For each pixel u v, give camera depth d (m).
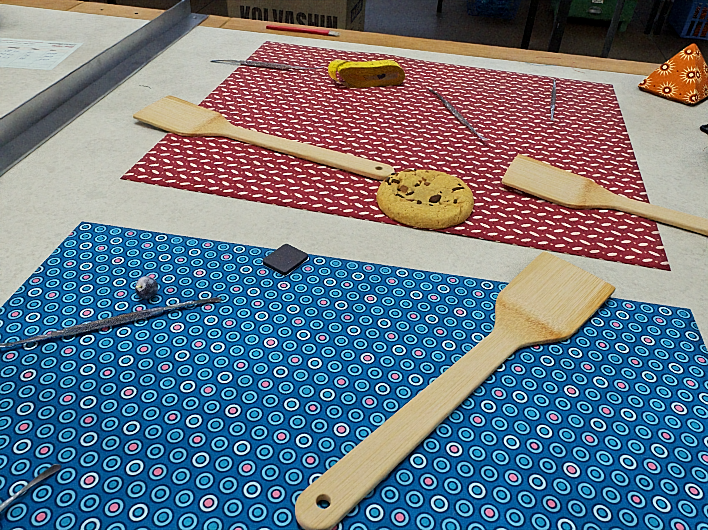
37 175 0.565
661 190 0.598
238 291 0.448
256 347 0.404
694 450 0.356
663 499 0.330
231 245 0.492
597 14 3.985
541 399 0.381
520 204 0.563
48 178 0.561
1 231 0.494
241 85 0.753
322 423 0.359
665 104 0.772
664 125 0.721
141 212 0.525
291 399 0.371
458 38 3.765
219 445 0.343
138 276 0.456
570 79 0.824
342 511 0.309
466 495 0.326
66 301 0.431
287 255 0.478
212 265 0.471
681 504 0.328
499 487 0.331
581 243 0.518
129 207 0.530
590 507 0.324
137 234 0.498
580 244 0.517
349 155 0.607
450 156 0.631
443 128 0.683
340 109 0.711
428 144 0.651
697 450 0.356
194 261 0.473
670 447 0.357
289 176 0.583
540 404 0.378
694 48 0.768
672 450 0.355
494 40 3.768
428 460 0.342
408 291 0.457
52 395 0.365
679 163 0.646
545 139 0.674
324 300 0.445
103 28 0.900
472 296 0.456
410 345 0.413
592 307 0.442
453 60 0.863
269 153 0.618
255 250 0.488
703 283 0.484
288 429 0.354
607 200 0.566
